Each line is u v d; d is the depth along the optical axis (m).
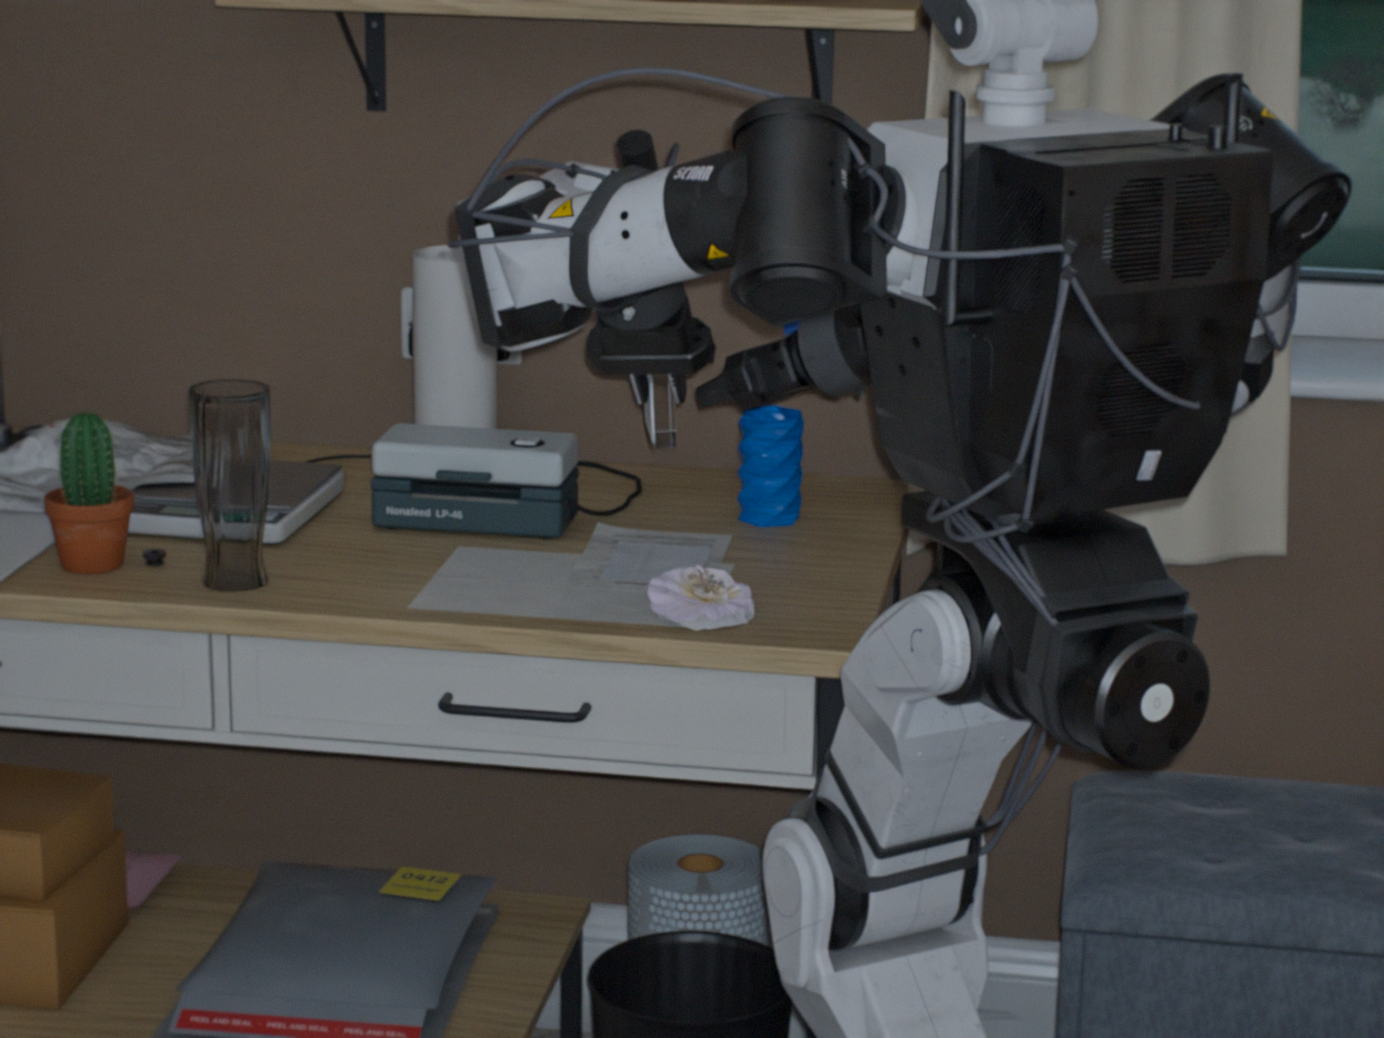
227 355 3.344
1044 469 2.150
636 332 2.635
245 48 3.234
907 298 2.202
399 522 2.989
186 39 3.242
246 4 3.003
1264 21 2.954
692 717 2.716
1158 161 2.083
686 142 3.181
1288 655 3.236
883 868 2.513
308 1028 3.029
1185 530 3.078
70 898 3.116
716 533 3.008
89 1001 3.122
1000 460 2.168
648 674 2.712
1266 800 3.098
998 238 2.130
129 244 3.325
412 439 2.985
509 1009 3.121
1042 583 2.205
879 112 3.135
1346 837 3.007
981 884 2.606
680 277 2.197
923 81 3.118
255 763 3.492
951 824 2.521
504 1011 3.116
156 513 2.953
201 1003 3.065
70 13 3.256
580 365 3.276
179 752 3.505
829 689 2.683
